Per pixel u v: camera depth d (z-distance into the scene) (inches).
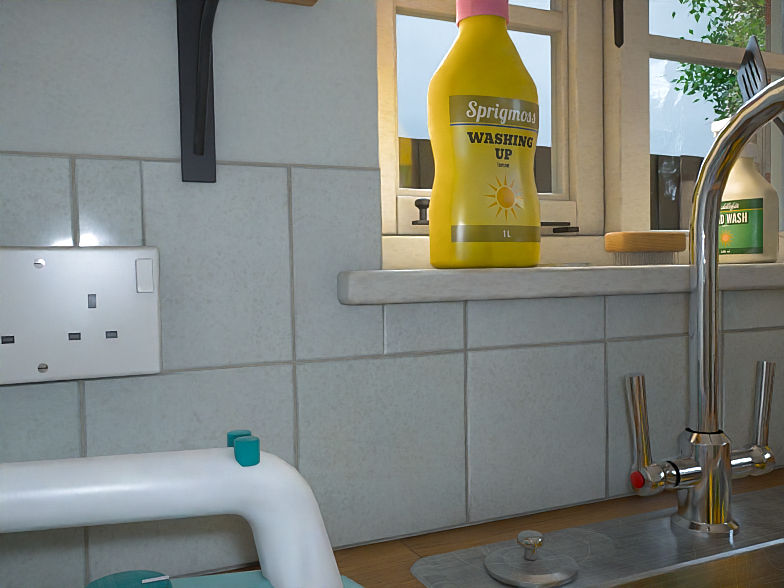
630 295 27.35
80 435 19.62
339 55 22.51
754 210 30.62
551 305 25.85
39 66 19.09
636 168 34.63
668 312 28.15
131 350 18.87
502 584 19.97
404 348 23.51
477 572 20.79
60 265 18.12
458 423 24.43
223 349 21.11
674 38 36.80
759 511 25.49
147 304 19.00
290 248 21.92
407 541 23.52
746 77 37.86
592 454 26.81
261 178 21.43
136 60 20.08
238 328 21.28
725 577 21.75
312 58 22.15
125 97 19.98
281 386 21.86
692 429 23.86
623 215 34.38
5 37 18.75
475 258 25.52
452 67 25.48
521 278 24.12
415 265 29.93
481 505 24.89
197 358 20.81
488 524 24.95
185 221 20.57
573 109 34.54
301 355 22.09
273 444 21.81
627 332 27.34
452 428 24.34
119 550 20.09
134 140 20.11
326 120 22.39
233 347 21.23
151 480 12.49
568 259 33.13
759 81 36.17
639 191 34.74
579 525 24.70
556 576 19.88
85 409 19.63
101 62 19.71
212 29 18.84
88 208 19.52
